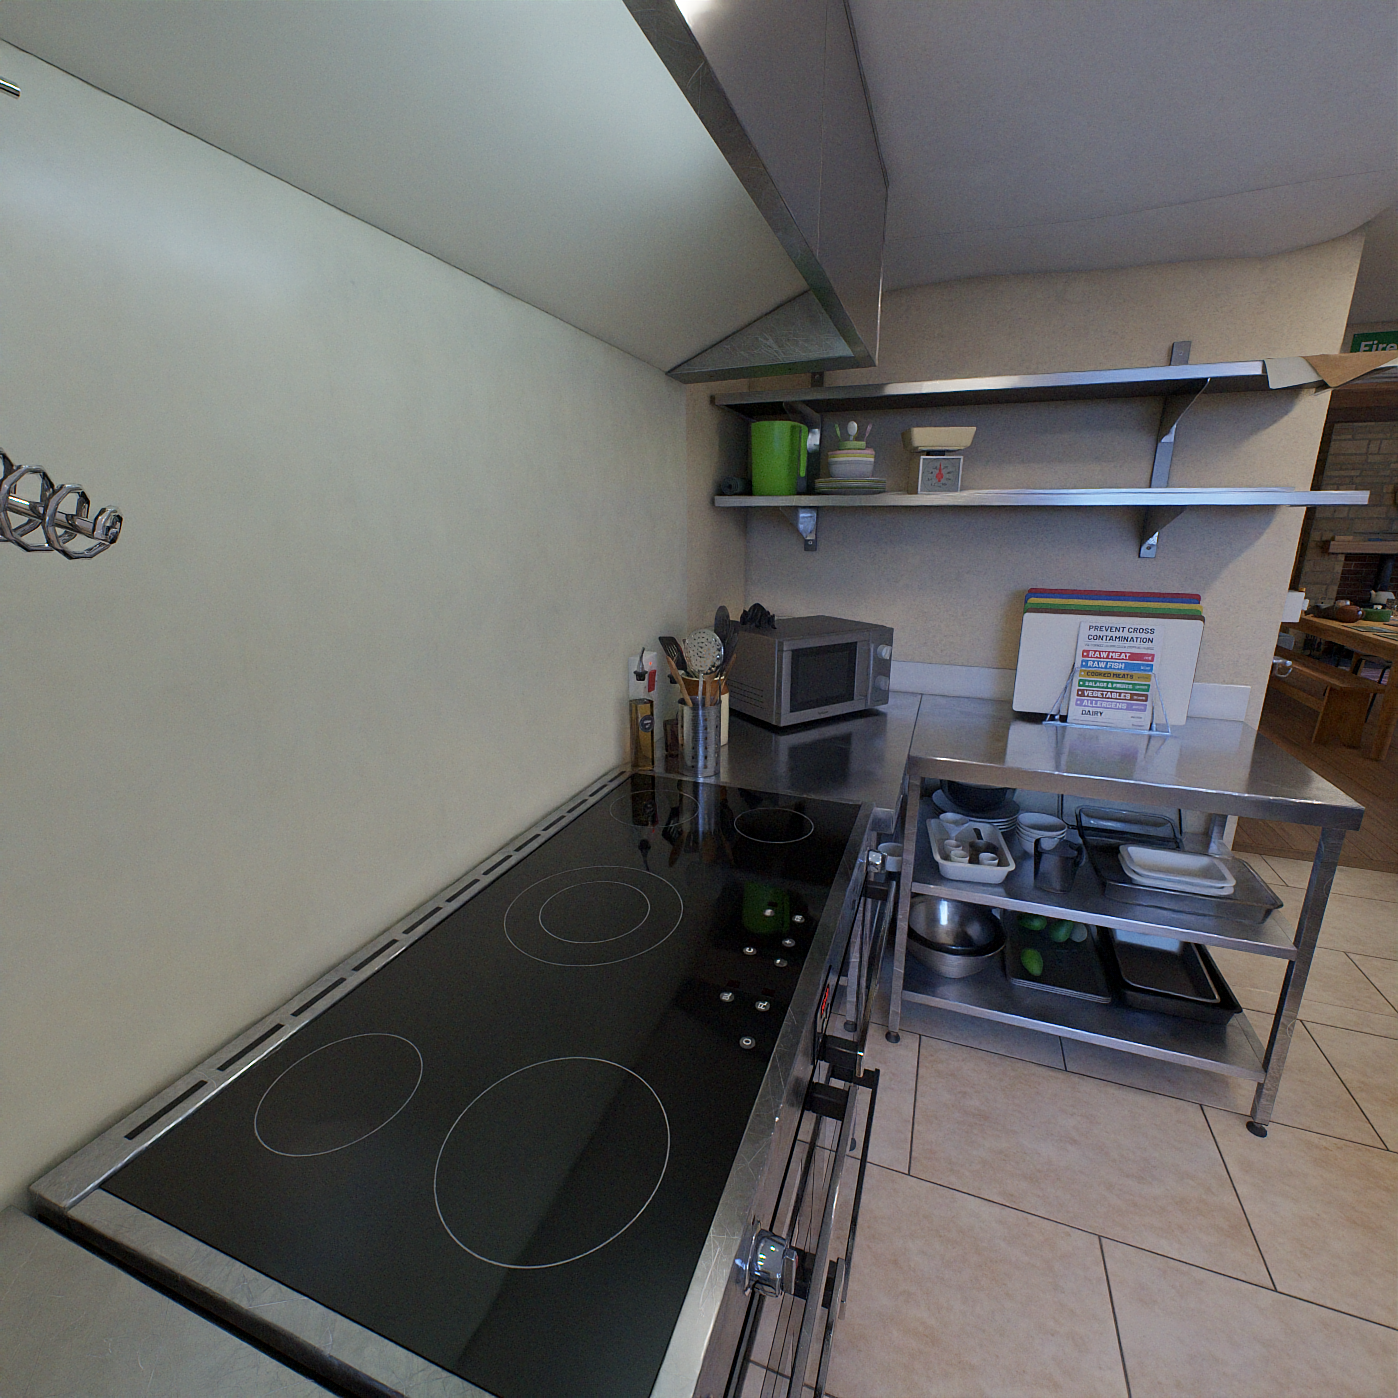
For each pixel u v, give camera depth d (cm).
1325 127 128.5
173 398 64.4
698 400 188.1
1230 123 127.3
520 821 124.8
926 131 130.4
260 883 77.3
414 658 96.5
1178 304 184.7
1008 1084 181.4
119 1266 54.9
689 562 192.6
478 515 106.5
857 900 124.2
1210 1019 177.9
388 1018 78.0
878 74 113.8
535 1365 46.1
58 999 60.1
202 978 72.0
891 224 171.4
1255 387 177.0
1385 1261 138.3
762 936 93.6
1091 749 175.6
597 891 104.8
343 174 74.5
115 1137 62.4
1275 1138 165.8
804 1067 80.7
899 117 125.9
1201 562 196.6
